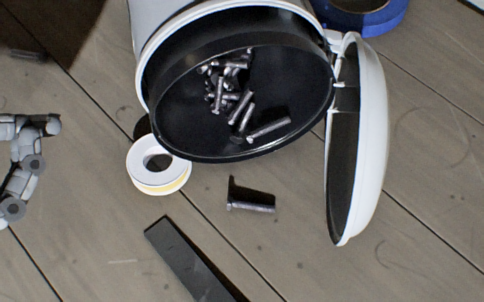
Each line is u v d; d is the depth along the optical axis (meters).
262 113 0.491
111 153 0.494
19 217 0.332
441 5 0.582
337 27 0.555
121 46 0.567
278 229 0.446
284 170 0.477
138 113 0.518
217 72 0.482
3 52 0.569
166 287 0.422
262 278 0.424
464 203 0.452
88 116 0.518
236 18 0.363
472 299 0.408
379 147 0.317
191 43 0.361
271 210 0.448
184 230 0.449
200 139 0.470
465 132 0.491
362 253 0.432
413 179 0.466
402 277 0.420
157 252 0.435
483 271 0.420
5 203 0.328
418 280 0.418
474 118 0.501
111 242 0.445
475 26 0.563
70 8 0.602
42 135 0.355
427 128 0.495
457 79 0.525
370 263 0.427
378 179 0.324
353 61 0.413
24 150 0.344
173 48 0.371
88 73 0.548
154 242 0.441
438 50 0.547
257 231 0.446
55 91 0.537
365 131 0.309
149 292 0.421
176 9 0.375
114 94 0.532
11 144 0.365
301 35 0.377
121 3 0.603
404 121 0.500
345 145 0.464
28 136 0.346
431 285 0.415
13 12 0.602
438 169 0.471
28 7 0.606
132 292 0.421
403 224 0.444
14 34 0.583
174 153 0.437
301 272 0.425
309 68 0.452
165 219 0.452
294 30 0.374
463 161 0.474
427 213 0.448
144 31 0.399
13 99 0.533
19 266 0.437
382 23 0.546
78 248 0.443
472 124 0.495
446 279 0.417
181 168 0.462
